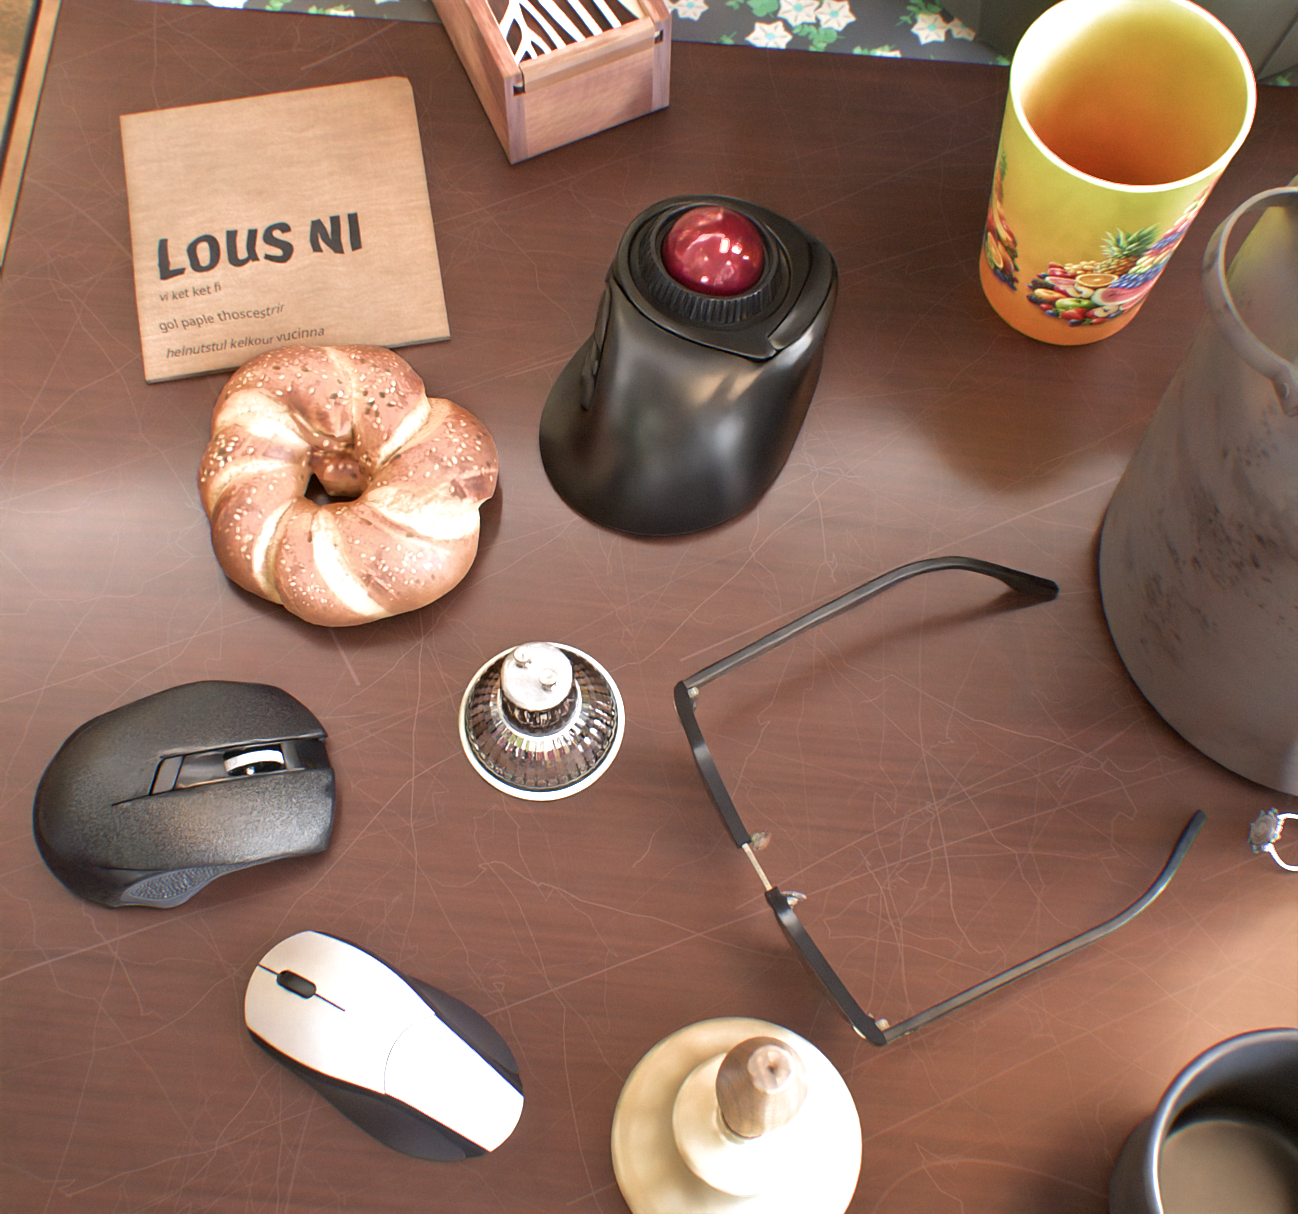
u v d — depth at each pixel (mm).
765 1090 591
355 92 887
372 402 804
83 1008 761
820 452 832
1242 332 604
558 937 767
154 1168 741
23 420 843
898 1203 733
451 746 793
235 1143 744
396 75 896
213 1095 750
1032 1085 746
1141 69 787
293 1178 739
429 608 812
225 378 848
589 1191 736
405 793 787
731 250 795
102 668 806
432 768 790
